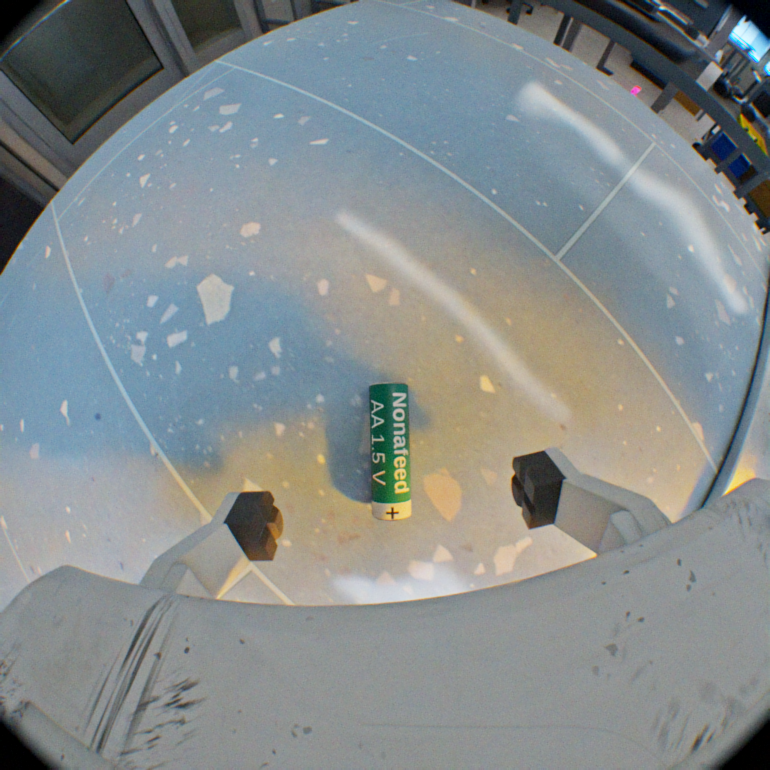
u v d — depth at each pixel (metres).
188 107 0.157
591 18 0.336
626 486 0.116
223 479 0.119
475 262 0.132
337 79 0.155
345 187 0.139
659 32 0.253
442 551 0.114
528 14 1.488
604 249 0.134
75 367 0.127
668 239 0.136
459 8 0.183
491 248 0.133
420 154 0.142
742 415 0.118
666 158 0.149
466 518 0.116
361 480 0.119
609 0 0.266
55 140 0.825
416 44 0.164
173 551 0.066
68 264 0.138
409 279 0.131
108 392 0.125
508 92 0.153
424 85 0.153
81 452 0.120
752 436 0.106
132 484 0.118
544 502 0.076
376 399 0.110
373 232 0.134
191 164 0.145
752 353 0.125
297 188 0.139
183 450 0.121
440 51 0.162
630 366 0.124
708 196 0.145
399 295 0.130
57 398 0.124
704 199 0.144
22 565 0.106
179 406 0.123
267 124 0.148
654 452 0.118
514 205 0.137
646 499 0.056
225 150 0.146
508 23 0.179
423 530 0.116
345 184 0.139
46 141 0.771
